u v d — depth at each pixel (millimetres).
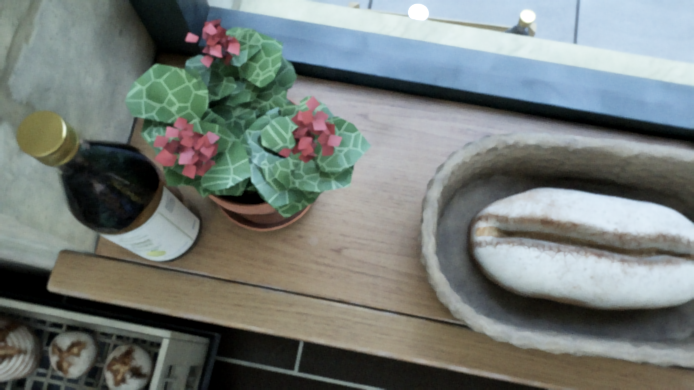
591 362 616
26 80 484
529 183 666
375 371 1362
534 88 681
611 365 615
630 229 572
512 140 605
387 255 649
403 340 622
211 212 664
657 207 599
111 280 641
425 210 583
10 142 484
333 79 715
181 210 565
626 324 619
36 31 490
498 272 593
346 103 704
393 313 632
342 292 637
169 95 484
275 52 496
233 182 460
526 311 623
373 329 625
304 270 644
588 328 618
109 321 965
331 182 462
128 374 1025
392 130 693
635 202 600
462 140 690
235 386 1352
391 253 650
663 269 565
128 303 634
